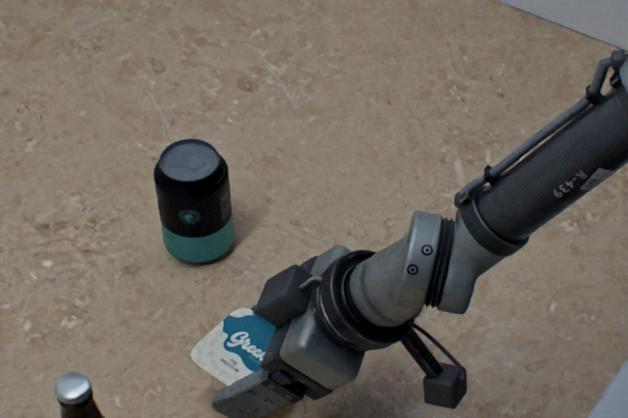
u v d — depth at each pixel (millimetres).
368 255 1002
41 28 1407
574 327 1159
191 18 1414
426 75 1357
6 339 1154
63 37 1397
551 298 1179
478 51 1379
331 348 977
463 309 915
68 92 1345
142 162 1284
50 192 1261
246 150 1293
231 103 1333
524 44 1386
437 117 1320
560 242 1219
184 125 1315
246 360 1077
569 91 1342
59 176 1273
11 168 1280
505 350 1144
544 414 1103
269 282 1016
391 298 933
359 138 1302
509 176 873
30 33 1402
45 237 1226
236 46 1386
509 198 870
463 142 1298
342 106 1330
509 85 1348
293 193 1258
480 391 1118
